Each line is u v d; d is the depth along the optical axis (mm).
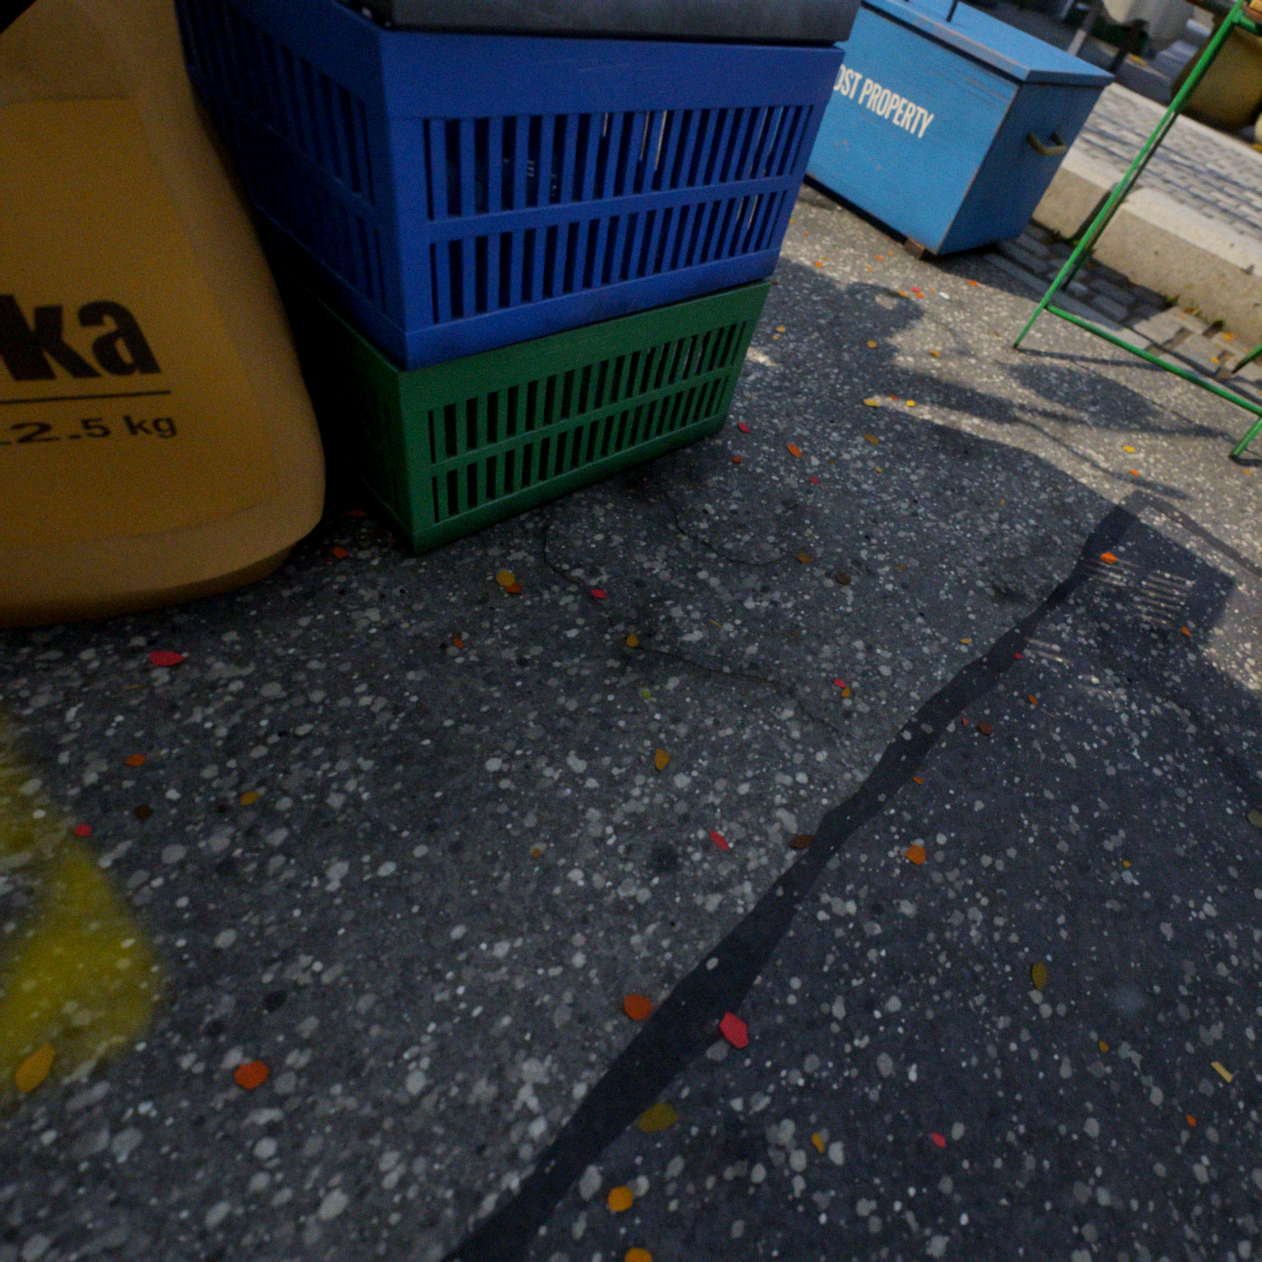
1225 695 729
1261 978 532
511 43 354
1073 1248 396
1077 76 1133
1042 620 731
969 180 1162
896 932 485
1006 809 571
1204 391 1224
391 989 392
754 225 593
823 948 466
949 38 1087
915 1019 452
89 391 357
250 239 392
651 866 471
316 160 397
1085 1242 399
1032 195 1334
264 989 378
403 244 384
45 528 401
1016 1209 400
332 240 432
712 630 612
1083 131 1756
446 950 411
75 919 376
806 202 1319
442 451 520
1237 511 982
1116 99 2207
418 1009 389
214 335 374
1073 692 675
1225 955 537
